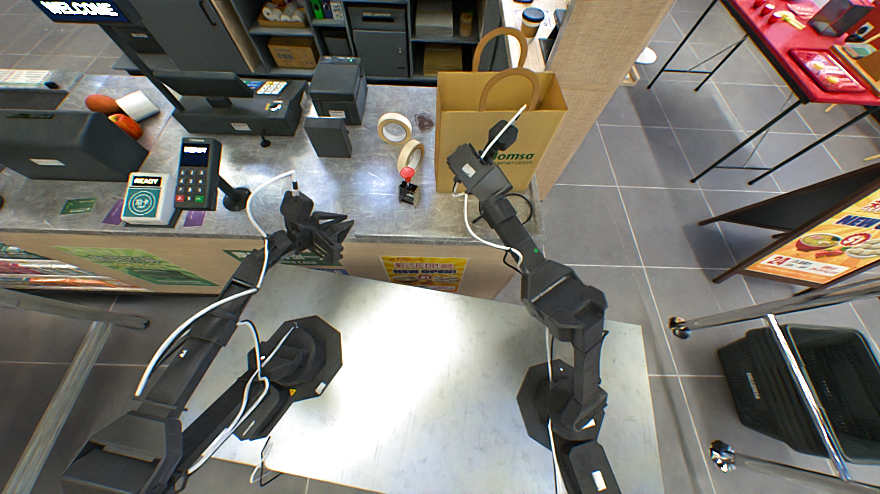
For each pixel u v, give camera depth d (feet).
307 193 2.841
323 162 3.018
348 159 3.047
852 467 4.337
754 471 4.280
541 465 2.141
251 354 1.923
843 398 3.976
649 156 7.014
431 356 2.451
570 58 3.256
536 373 2.392
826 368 4.178
